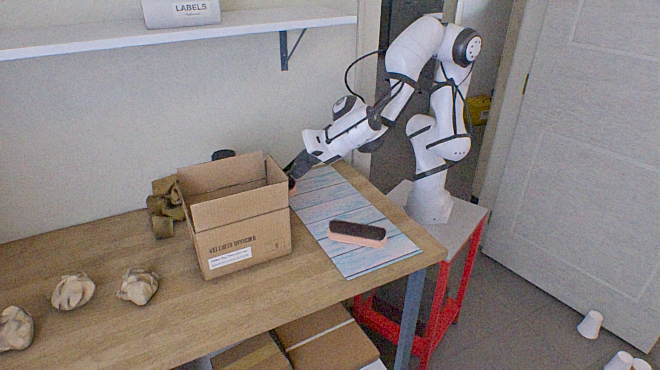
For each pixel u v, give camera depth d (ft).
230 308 3.027
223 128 4.200
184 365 4.857
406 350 4.342
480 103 12.929
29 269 3.378
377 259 3.473
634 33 4.755
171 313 2.985
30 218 3.735
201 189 3.450
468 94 13.635
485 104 12.851
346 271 3.349
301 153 3.714
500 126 6.874
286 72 4.222
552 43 5.553
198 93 3.906
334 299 3.158
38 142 3.466
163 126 3.903
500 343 6.067
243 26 3.039
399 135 12.516
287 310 3.011
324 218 3.983
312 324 5.236
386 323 5.809
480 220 5.068
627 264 5.672
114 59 3.434
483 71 13.439
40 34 2.834
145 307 3.032
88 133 3.620
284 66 4.156
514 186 6.771
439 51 3.845
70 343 2.754
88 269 3.382
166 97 3.786
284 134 4.573
